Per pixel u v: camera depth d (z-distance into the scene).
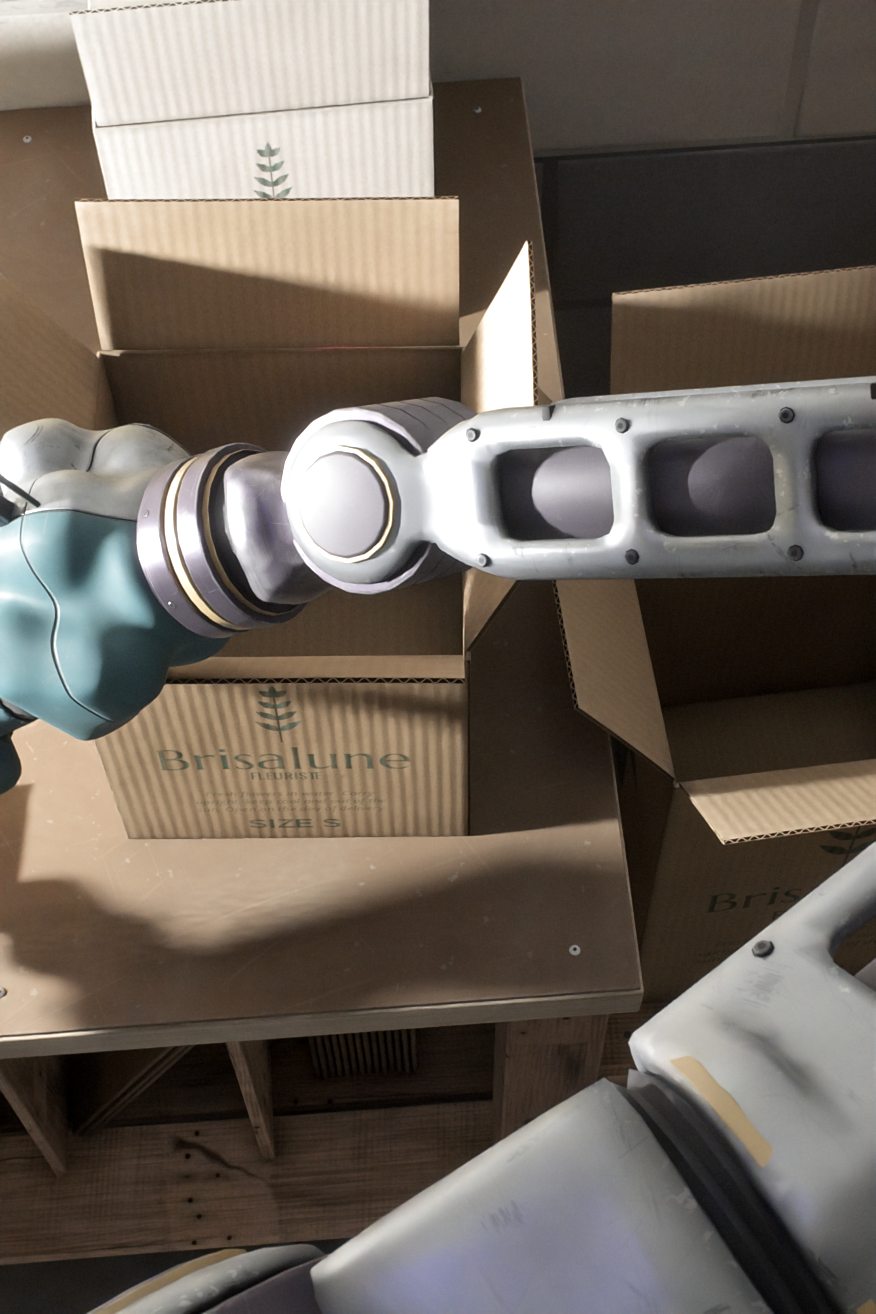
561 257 1.841
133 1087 1.783
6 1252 1.851
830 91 1.682
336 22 1.231
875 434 0.724
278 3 1.210
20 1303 2.045
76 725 0.938
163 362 1.222
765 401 0.731
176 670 1.030
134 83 1.265
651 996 1.689
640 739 1.305
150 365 1.224
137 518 0.903
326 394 1.250
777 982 0.513
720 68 1.652
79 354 1.193
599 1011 1.281
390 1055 1.885
